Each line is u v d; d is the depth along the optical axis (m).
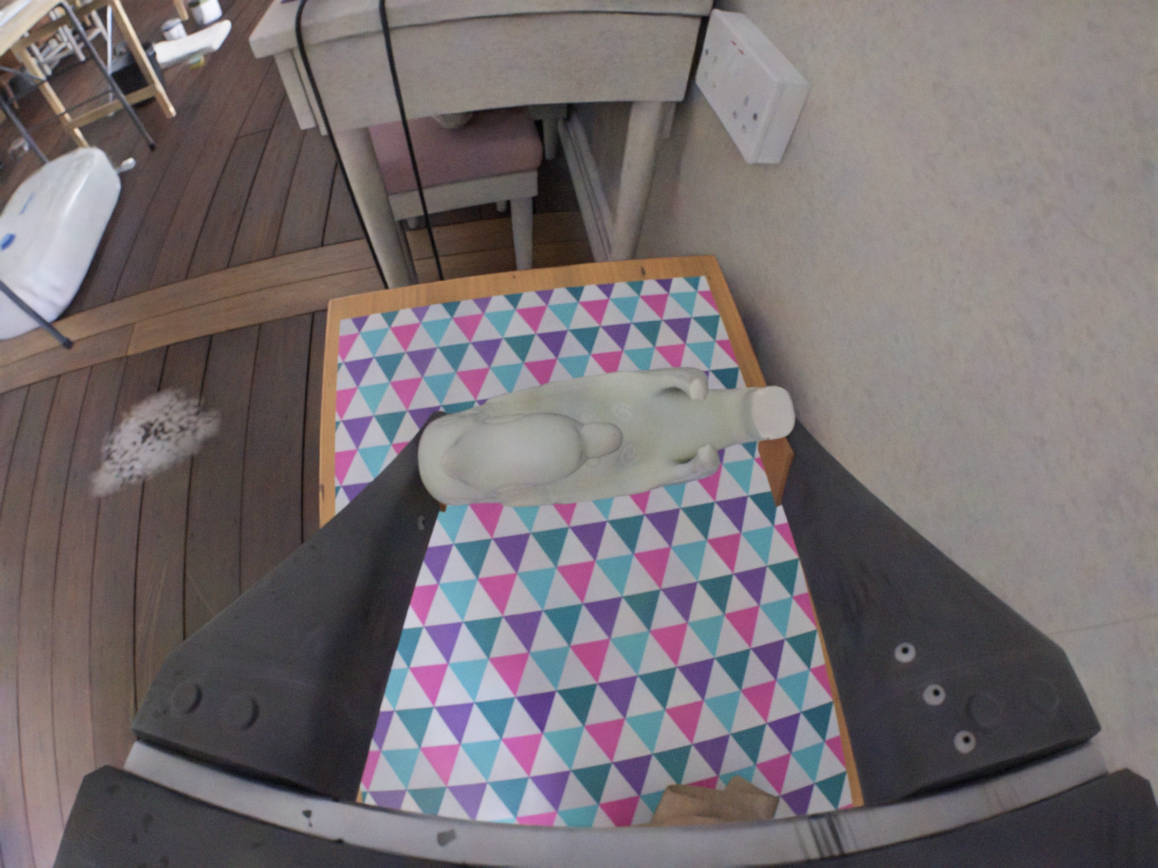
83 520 0.869
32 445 0.928
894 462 0.328
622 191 0.640
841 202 0.334
